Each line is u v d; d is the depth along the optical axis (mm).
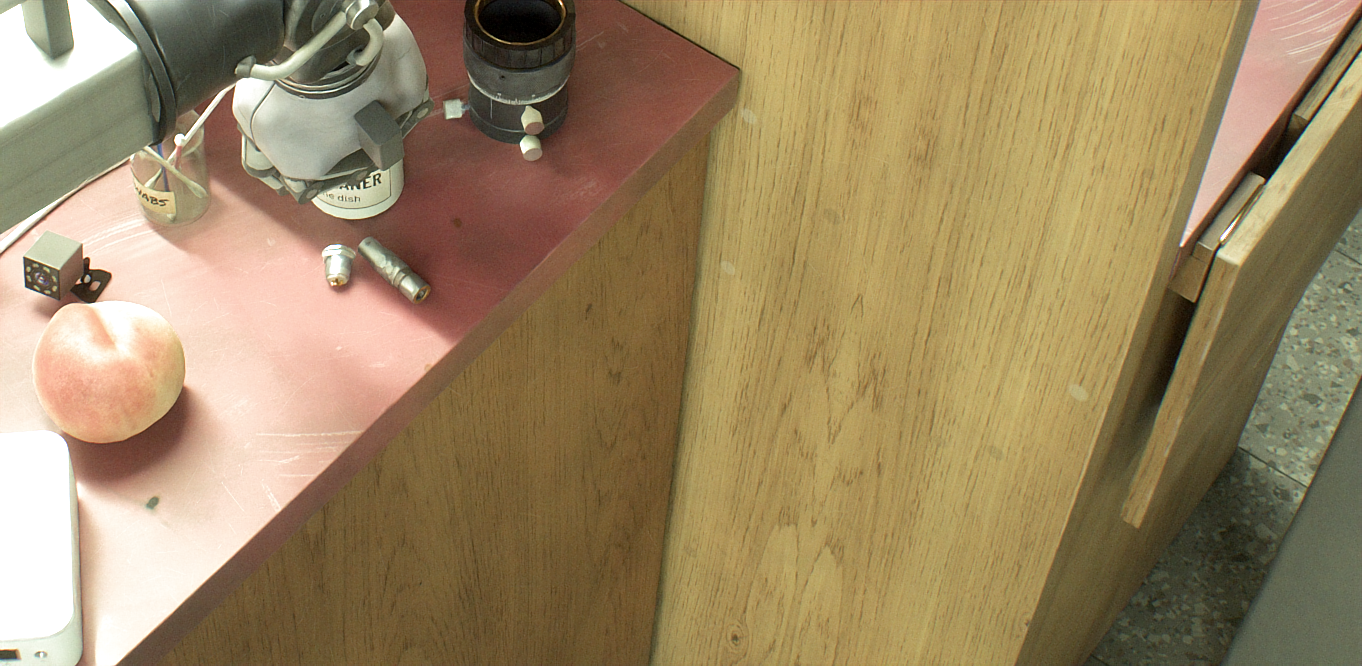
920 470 1645
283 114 1147
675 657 2049
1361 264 2474
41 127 961
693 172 1574
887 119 1460
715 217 1638
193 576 1262
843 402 1661
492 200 1450
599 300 1548
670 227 1588
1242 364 1670
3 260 1415
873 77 1447
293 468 1312
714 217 1639
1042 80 1349
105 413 1277
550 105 1468
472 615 1643
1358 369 2375
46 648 1188
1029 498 1578
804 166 1541
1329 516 1809
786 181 1563
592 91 1513
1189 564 2214
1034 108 1366
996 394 1539
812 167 1536
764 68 1512
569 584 1779
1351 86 1529
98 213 1442
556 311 1498
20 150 960
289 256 1419
